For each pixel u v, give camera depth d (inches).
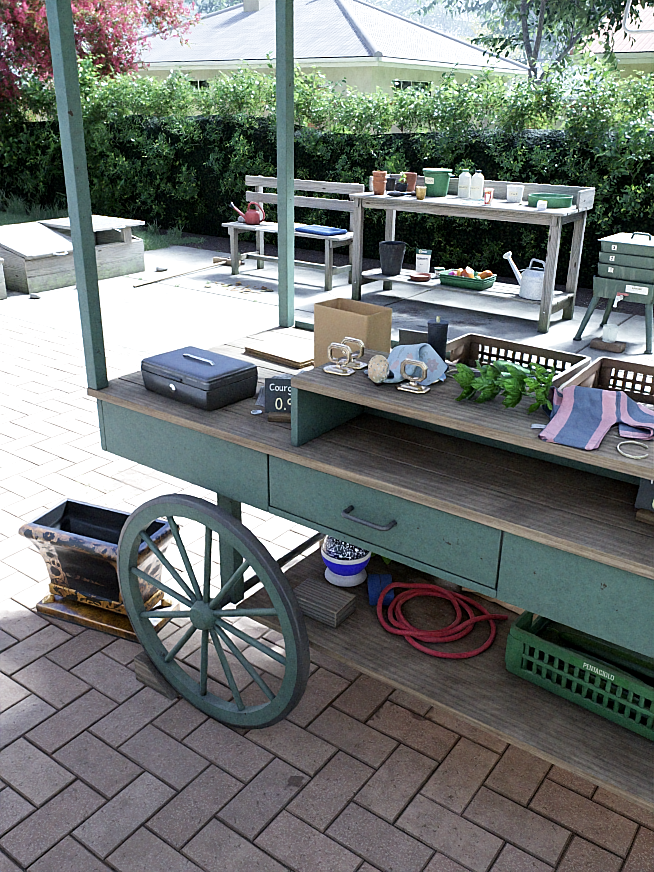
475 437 65.85
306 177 324.50
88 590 92.77
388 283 263.70
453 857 65.39
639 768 58.04
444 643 71.26
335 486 62.48
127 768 73.67
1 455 138.26
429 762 74.75
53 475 131.04
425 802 70.44
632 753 59.38
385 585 77.60
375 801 70.51
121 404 75.05
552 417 54.61
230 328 217.82
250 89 333.54
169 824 68.00
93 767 73.74
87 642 90.78
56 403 162.40
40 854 65.17
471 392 57.72
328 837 67.22
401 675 67.19
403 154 299.86
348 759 75.01
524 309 242.27
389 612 74.48
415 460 62.54
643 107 257.07
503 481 59.23
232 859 64.94
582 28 583.77
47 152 408.34
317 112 315.80
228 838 66.76
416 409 56.53
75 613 93.60
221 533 69.64
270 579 67.57
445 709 64.10
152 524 92.42
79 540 88.06
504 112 265.07
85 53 441.64
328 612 72.85
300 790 71.79
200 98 342.94
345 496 62.18
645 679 65.89
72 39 65.83
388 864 64.66
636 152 243.12
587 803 70.61
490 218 216.41
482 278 231.88
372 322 70.88
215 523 69.68
